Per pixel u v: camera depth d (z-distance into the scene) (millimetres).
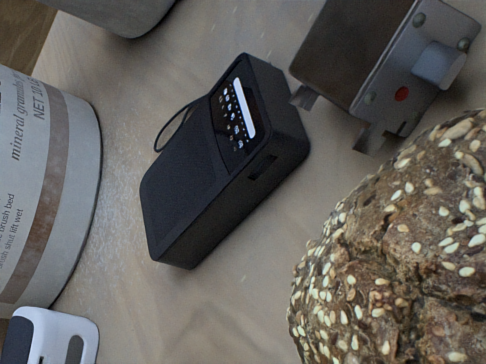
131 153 470
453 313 186
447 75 230
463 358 182
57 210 488
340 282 216
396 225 206
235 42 382
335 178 290
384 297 196
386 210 214
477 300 184
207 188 331
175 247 352
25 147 476
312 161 305
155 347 389
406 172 218
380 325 198
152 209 376
